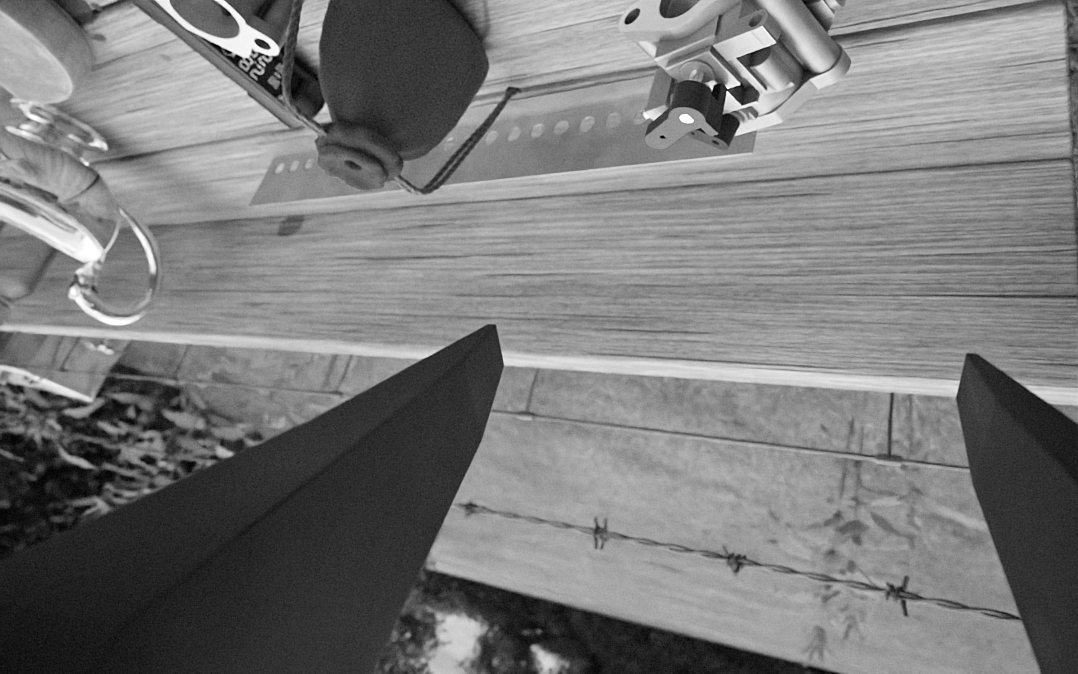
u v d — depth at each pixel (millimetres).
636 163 361
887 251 363
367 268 548
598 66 371
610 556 11586
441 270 509
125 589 71
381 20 316
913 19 298
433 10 337
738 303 387
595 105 397
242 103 489
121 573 74
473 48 360
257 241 639
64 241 606
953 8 289
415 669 48387
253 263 624
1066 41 291
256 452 95
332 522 94
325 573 93
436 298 497
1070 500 87
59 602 70
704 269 408
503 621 41724
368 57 311
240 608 80
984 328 323
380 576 105
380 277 536
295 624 89
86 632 67
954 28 298
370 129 303
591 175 462
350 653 101
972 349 321
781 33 255
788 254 388
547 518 9339
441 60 337
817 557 1783
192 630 74
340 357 4403
